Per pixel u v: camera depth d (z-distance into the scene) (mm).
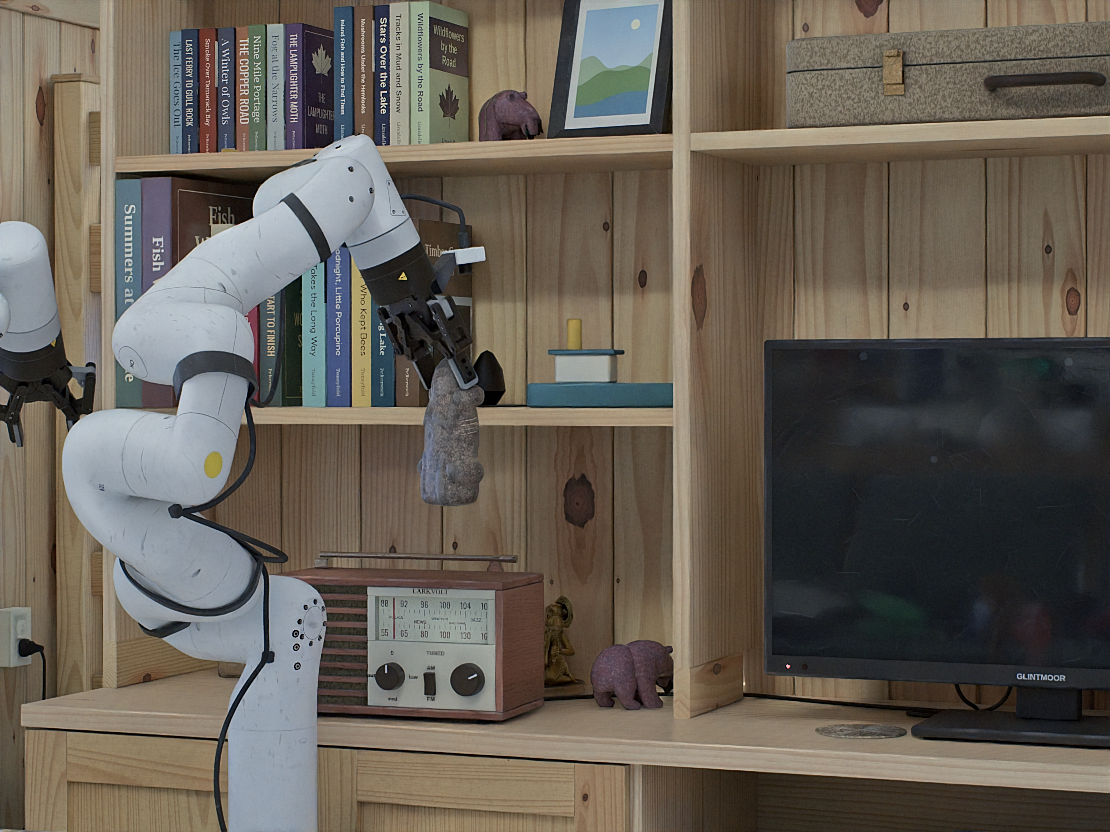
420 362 2829
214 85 3325
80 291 5169
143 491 2473
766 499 2907
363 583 2949
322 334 3220
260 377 3264
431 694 2920
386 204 2724
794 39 3153
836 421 2873
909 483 2841
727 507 3072
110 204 3245
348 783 2923
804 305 3152
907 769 2664
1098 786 2587
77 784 3075
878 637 2858
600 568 3263
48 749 3081
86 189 5177
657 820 2853
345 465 3403
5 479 5079
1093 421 2761
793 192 3158
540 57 3284
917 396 2836
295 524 3434
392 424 3375
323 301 3218
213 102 3326
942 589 2828
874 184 3115
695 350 2963
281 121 3288
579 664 3276
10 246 2704
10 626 5029
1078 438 2767
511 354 3306
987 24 3058
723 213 3054
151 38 3323
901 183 3101
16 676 5116
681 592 2952
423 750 2882
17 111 5111
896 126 2849
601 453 3260
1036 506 2786
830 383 2875
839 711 3015
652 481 3233
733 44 3086
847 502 2869
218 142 3329
